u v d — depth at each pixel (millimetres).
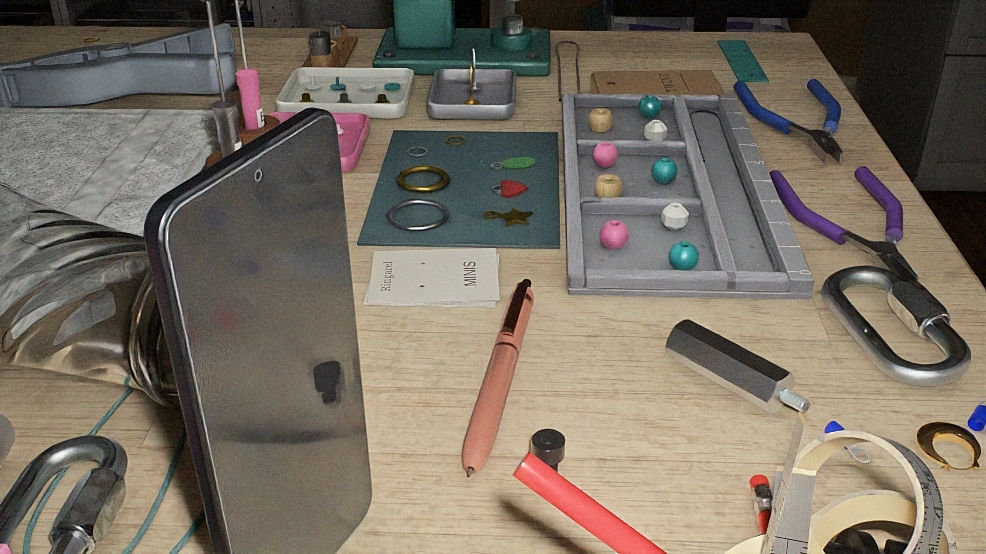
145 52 745
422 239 539
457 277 507
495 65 746
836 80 740
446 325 473
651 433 407
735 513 369
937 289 497
